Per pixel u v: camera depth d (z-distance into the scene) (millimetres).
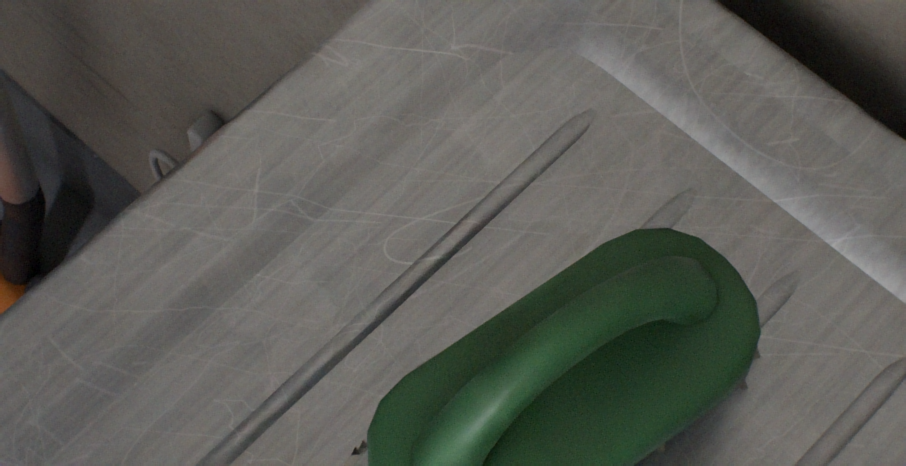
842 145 653
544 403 567
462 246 640
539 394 568
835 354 624
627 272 552
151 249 631
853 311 632
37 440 602
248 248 633
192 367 618
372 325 624
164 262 628
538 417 565
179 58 1242
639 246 592
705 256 591
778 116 658
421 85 662
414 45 669
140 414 610
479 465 551
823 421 613
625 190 651
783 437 611
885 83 697
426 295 632
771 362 623
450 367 572
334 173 647
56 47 1425
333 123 654
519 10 677
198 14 1162
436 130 661
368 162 653
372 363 620
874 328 629
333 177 647
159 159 1429
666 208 645
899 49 678
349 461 583
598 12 677
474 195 649
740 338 578
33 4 1394
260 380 617
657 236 594
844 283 636
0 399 605
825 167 649
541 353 534
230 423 610
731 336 578
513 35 676
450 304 630
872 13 675
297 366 619
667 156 658
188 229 634
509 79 671
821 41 709
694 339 578
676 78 665
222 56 1181
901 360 623
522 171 651
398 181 651
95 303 621
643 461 606
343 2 995
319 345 623
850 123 656
